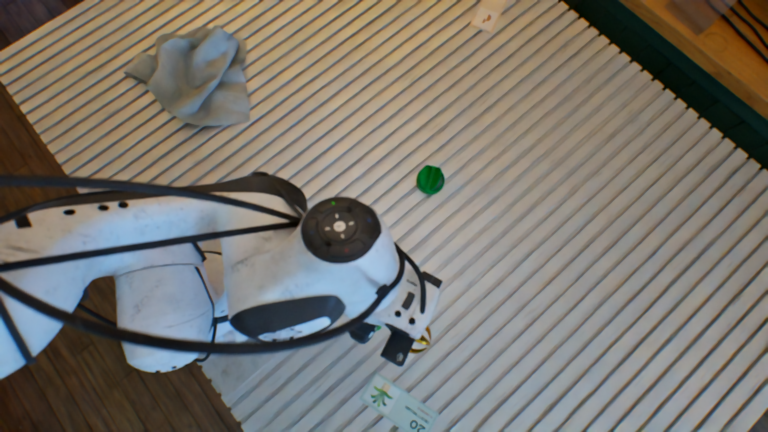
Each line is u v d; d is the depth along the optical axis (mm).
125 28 1086
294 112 1015
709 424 818
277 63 1053
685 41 1008
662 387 837
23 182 225
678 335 864
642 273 899
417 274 459
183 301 522
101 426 1621
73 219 337
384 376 847
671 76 1132
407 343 512
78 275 334
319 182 964
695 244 915
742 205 938
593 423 822
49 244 314
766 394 832
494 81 1032
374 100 1021
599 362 851
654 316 875
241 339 853
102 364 1682
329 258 343
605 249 927
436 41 1066
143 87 1038
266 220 408
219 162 982
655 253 911
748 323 869
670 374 844
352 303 423
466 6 1094
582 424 820
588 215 936
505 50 1056
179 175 975
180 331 511
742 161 980
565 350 858
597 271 902
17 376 1674
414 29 1076
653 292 888
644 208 939
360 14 1095
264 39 1077
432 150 983
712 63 992
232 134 1000
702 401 830
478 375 852
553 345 861
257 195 422
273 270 367
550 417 824
